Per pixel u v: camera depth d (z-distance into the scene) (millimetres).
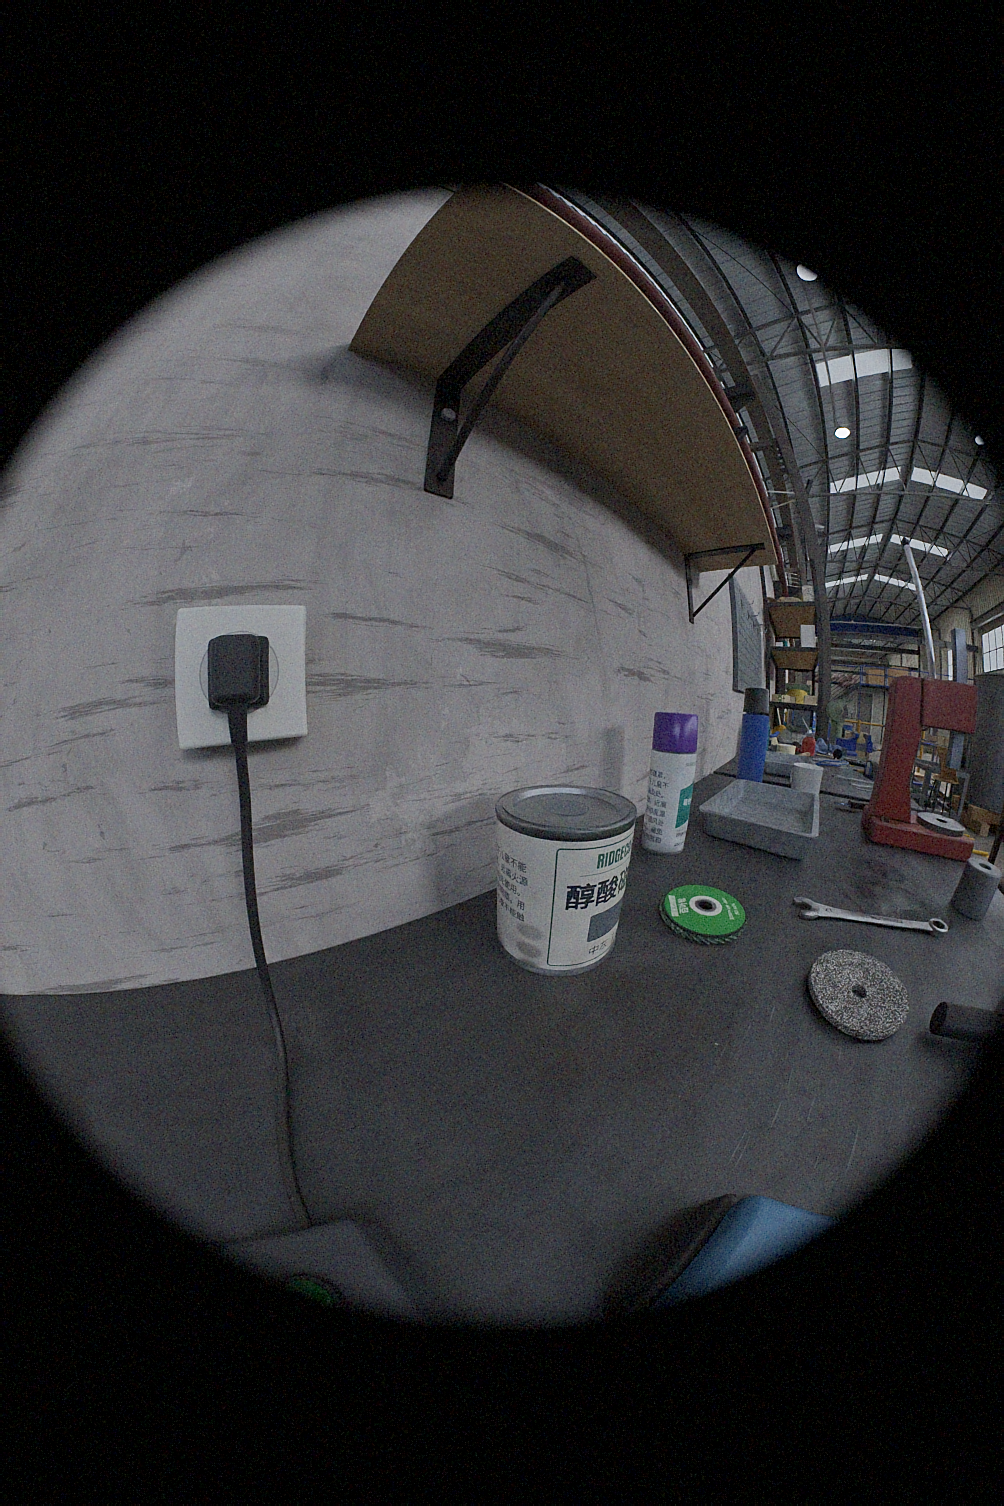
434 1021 168
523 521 299
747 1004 147
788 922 218
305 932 215
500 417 252
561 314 107
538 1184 62
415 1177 63
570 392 213
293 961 201
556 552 337
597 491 375
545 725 360
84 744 97
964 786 1040
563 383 200
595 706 418
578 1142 84
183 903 149
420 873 282
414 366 170
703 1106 87
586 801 257
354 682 224
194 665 127
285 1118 75
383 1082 117
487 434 248
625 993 186
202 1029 109
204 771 160
